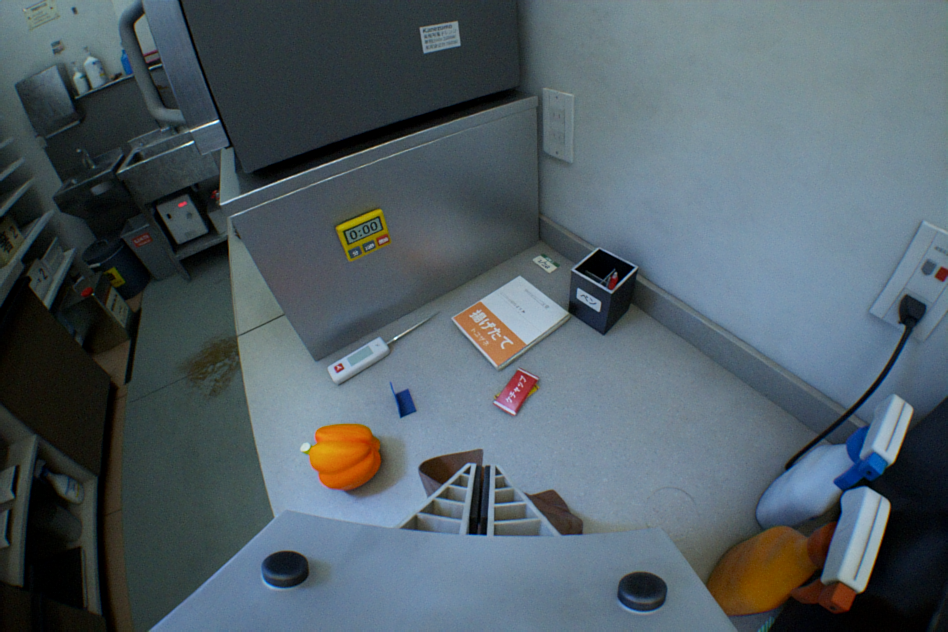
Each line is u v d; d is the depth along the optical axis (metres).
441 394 0.511
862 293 0.295
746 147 0.367
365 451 0.384
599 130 0.547
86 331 1.420
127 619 0.554
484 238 0.680
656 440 0.415
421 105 0.518
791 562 0.176
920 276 0.233
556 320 0.586
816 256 0.334
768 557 0.201
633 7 0.413
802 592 0.136
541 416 0.467
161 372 1.416
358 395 0.517
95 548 0.667
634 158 0.512
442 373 0.540
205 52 0.338
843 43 0.242
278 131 0.422
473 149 0.580
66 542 0.641
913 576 0.095
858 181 0.273
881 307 0.274
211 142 0.380
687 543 0.305
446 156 0.556
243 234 0.427
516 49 0.568
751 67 0.328
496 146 0.604
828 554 0.138
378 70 0.462
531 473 0.405
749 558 0.219
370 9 0.421
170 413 1.238
